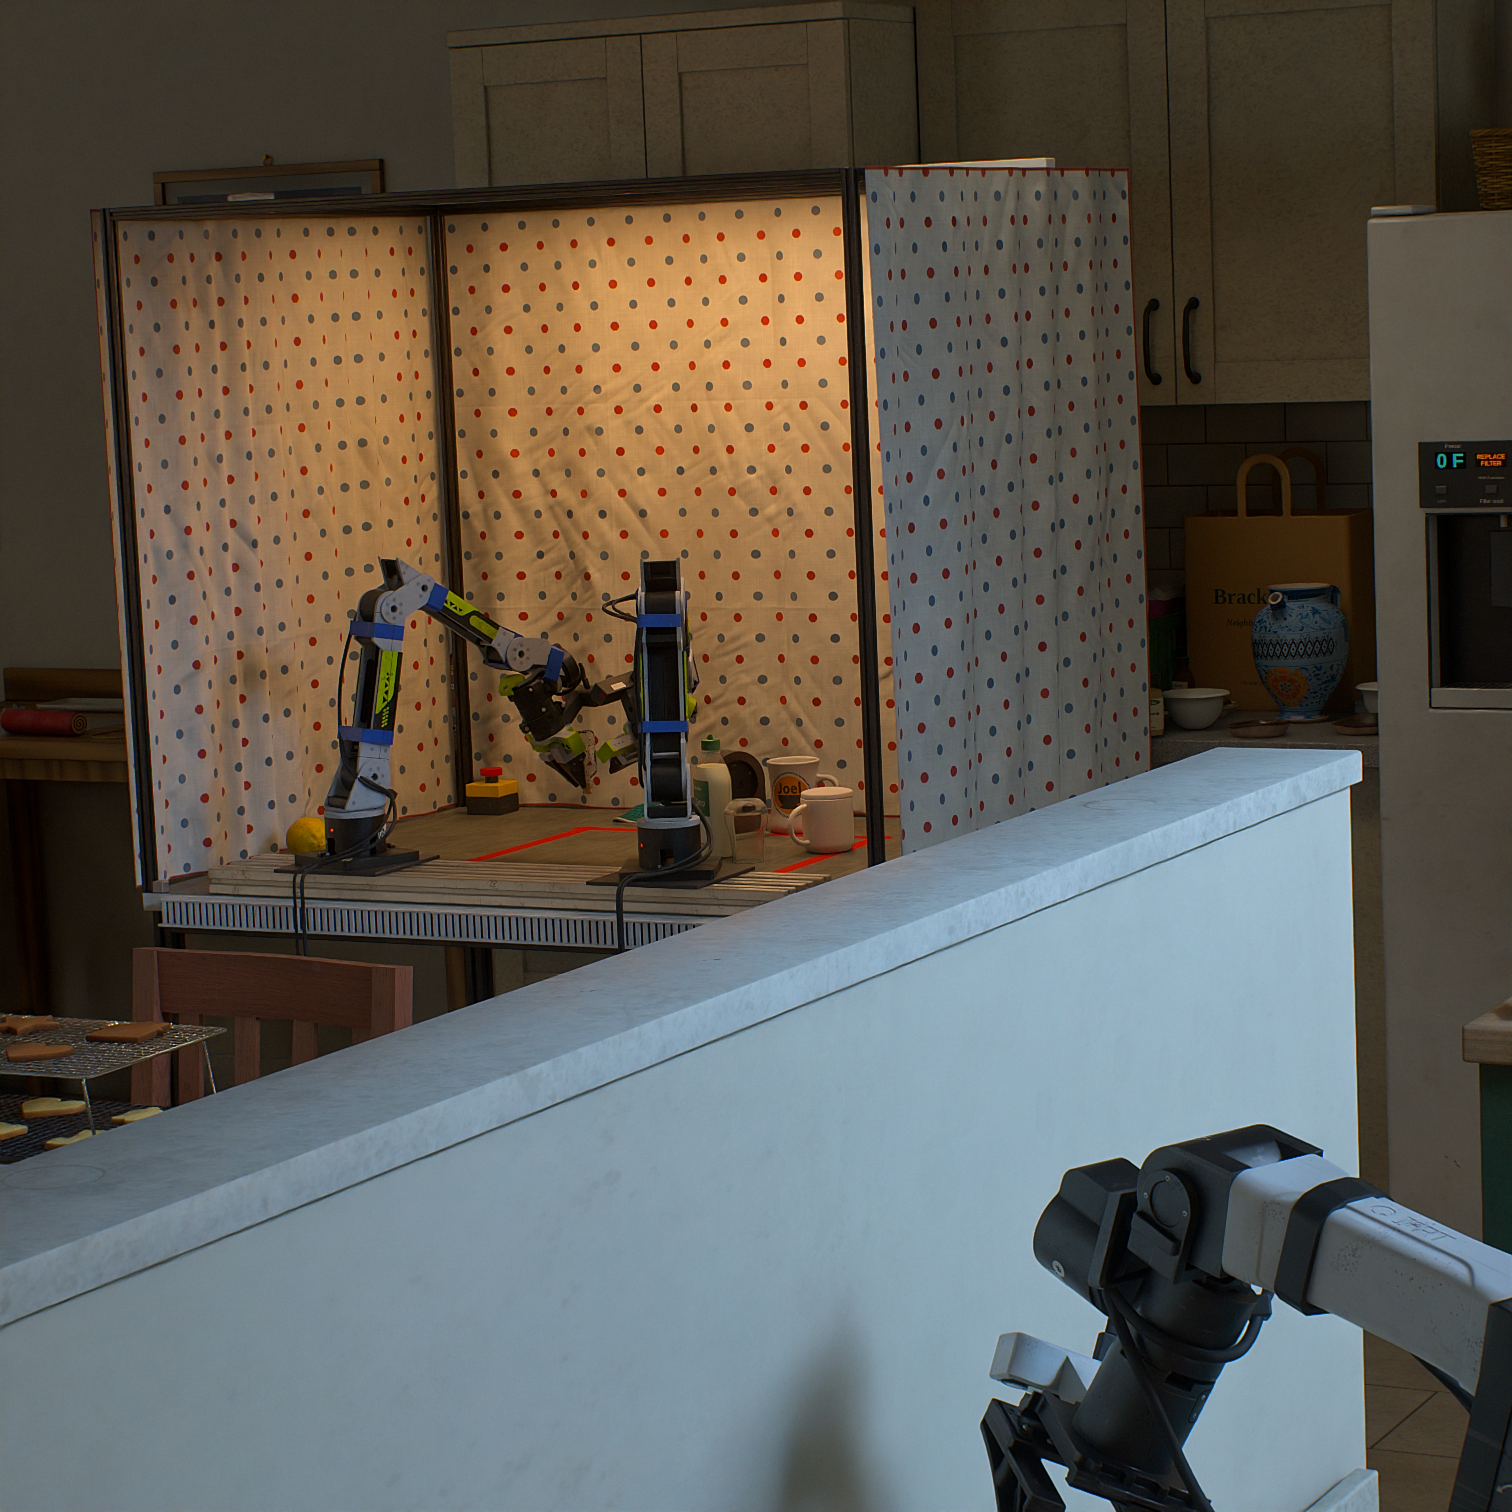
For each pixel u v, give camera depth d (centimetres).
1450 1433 566.6
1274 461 676.8
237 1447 164.6
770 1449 207.1
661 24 680.3
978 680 586.1
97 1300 156.0
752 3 739.7
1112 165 674.1
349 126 785.8
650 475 681.7
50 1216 157.6
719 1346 201.8
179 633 630.2
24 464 835.5
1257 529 679.8
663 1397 196.8
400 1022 460.1
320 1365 169.9
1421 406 606.1
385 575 611.9
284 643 655.2
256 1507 165.9
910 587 563.6
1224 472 706.6
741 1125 203.4
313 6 786.2
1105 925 245.3
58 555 834.3
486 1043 189.4
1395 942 619.4
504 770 700.6
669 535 682.3
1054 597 605.1
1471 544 616.0
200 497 633.5
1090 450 616.3
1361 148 652.8
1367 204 653.5
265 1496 166.5
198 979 476.8
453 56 701.4
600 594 687.0
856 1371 215.8
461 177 703.9
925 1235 223.2
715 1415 201.6
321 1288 169.9
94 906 841.9
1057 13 674.5
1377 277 606.8
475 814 692.0
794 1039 208.5
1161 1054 253.9
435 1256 177.9
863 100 671.2
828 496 665.9
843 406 662.8
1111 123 673.2
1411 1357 606.0
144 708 615.4
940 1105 224.6
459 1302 179.7
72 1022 423.6
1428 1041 618.9
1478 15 664.2
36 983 843.0
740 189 661.5
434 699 699.0
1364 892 641.0
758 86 674.3
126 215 603.5
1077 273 612.1
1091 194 615.5
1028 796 603.1
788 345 665.0
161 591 626.9
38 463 833.7
